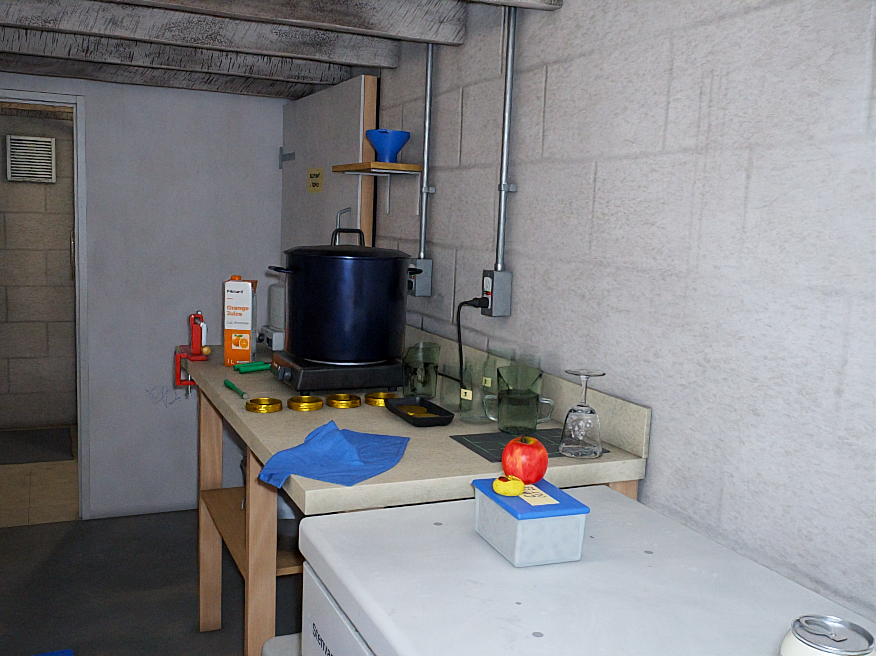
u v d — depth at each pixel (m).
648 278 1.527
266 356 2.422
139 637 2.595
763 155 1.278
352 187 2.787
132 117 3.398
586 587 1.053
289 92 3.364
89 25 2.230
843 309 1.154
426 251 2.414
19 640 2.549
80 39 2.632
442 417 1.693
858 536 1.139
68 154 4.817
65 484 3.953
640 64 1.537
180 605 2.814
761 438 1.291
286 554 2.127
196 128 3.502
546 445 1.583
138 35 2.280
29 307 4.842
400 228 2.587
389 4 2.081
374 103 2.717
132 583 2.961
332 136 2.970
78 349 3.460
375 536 1.191
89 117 3.335
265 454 1.511
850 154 1.140
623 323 1.595
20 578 2.964
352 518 1.257
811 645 0.606
